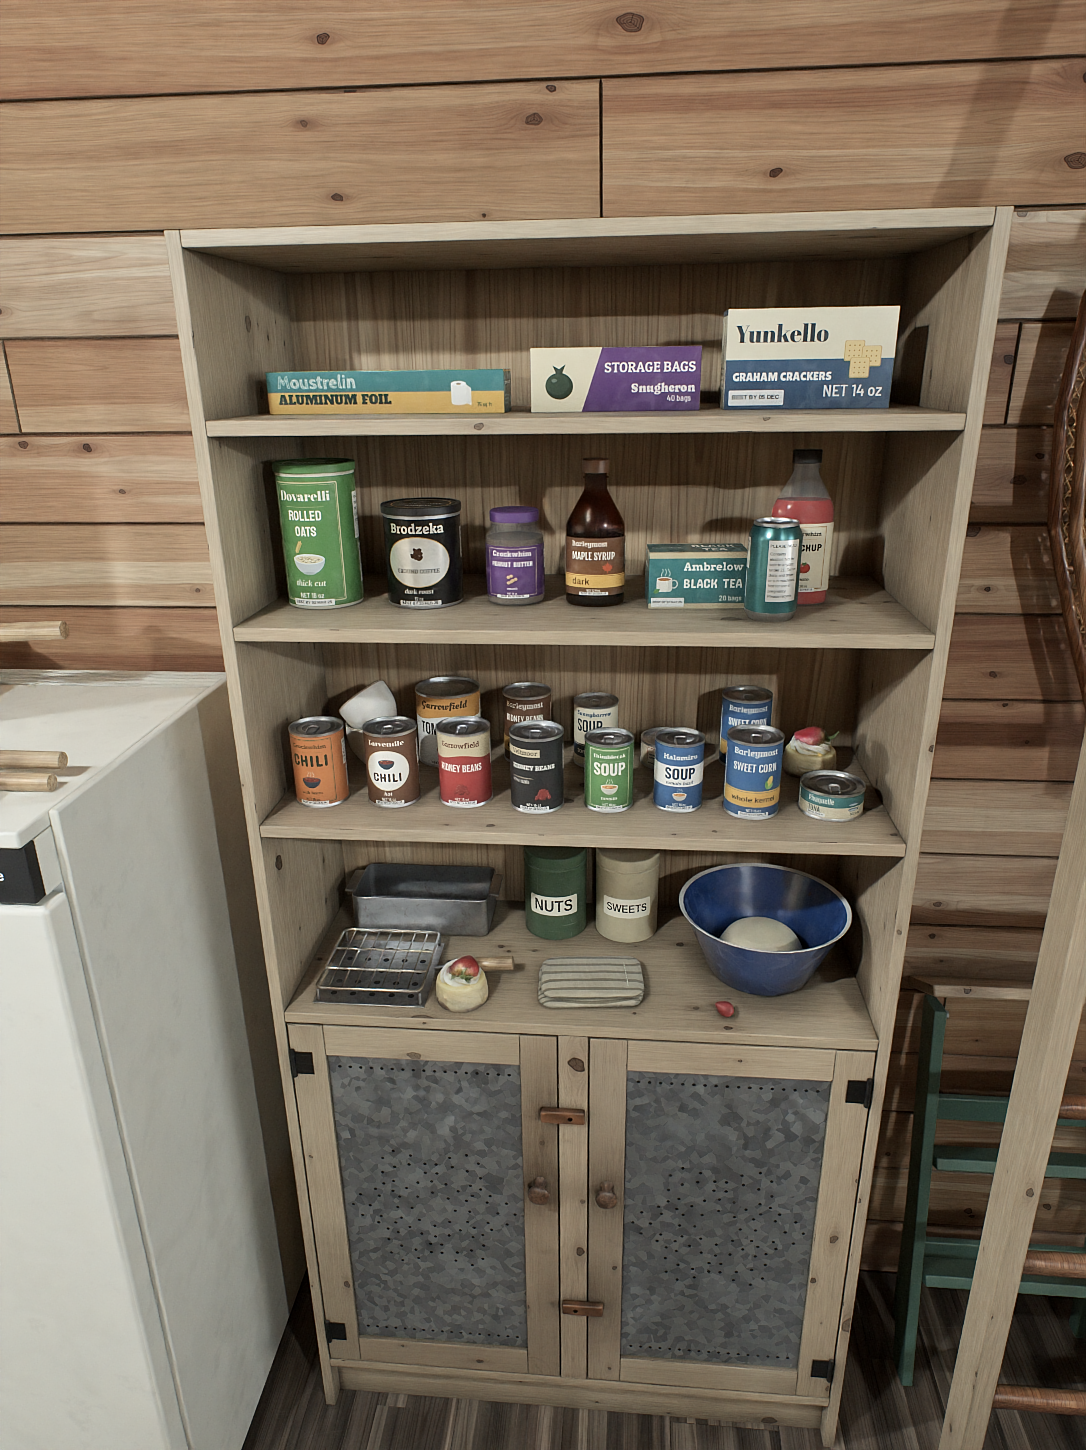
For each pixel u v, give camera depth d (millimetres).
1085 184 1249
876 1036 1357
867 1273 1970
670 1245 1532
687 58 1175
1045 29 1128
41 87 1252
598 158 1267
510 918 1658
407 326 1384
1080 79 1163
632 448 1417
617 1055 1398
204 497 1156
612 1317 1592
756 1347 1596
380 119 1251
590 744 1313
